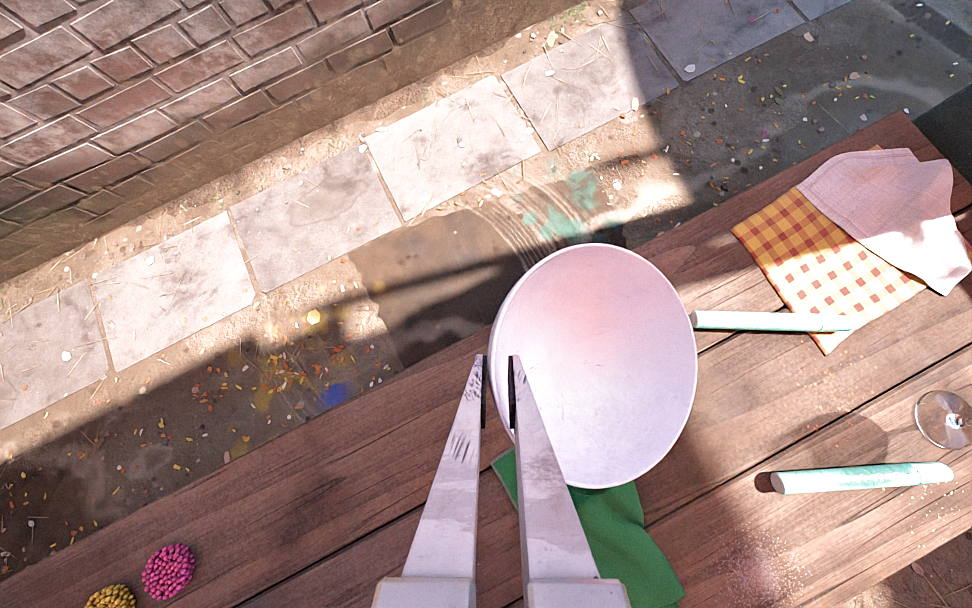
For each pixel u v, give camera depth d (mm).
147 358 1308
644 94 1408
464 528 101
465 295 1280
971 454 424
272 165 1447
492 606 422
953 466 423
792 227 494
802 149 1322
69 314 1361
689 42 1445
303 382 1254
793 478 412
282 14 1057
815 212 496
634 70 1434
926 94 1337
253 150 1408
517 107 1434
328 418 479
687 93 1400
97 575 456
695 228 503
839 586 405
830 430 439
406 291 1296
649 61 1438
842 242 485
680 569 418
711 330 473
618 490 409
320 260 1345
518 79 1458
